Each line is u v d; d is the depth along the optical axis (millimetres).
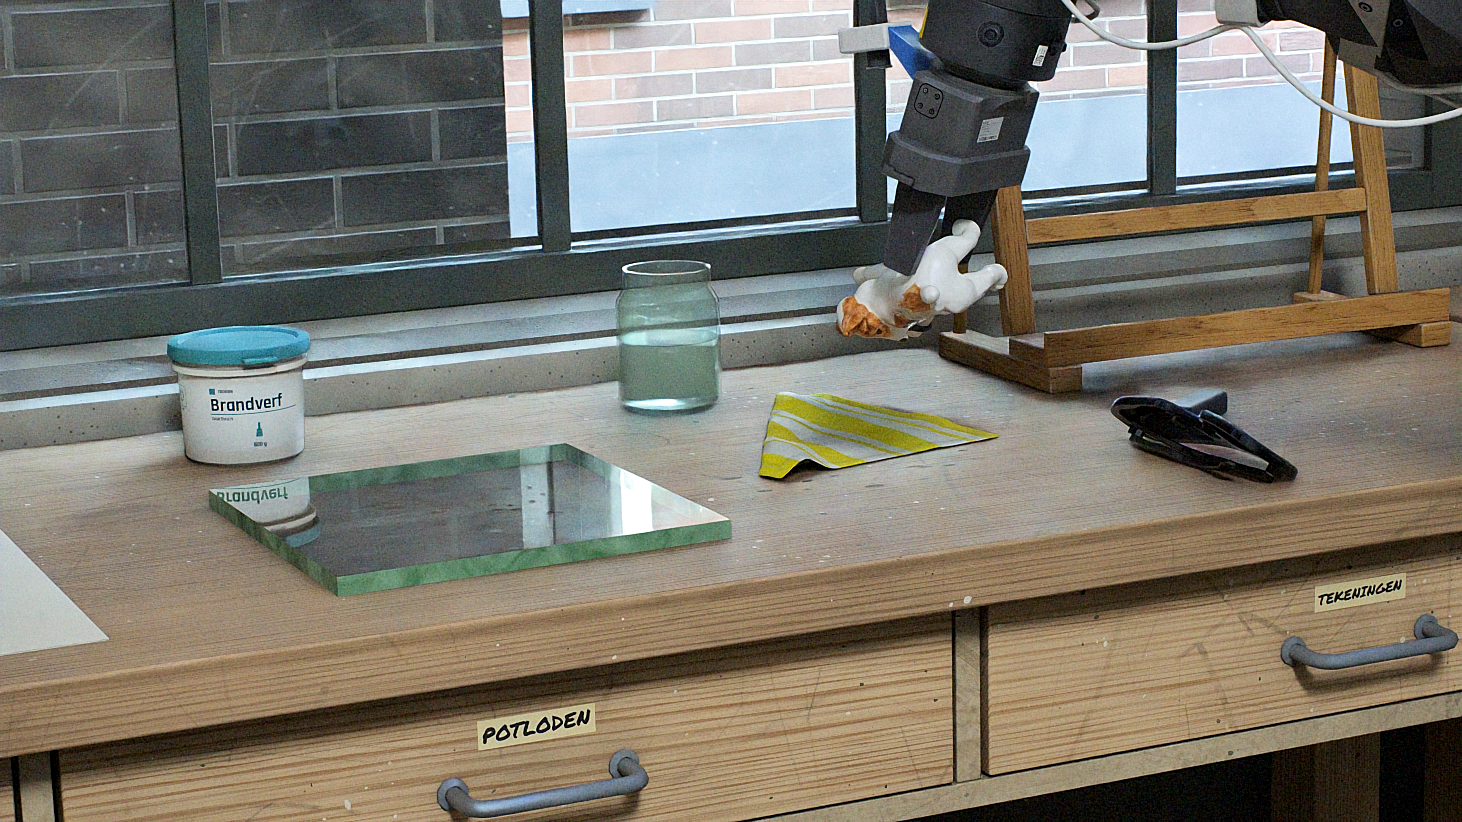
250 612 1708
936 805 1889
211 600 1736
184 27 2337
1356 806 2605
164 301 2366
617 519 1853
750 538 1846
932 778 1881
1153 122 2731
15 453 2142
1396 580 2009
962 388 2284
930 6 1814
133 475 2063
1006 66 1792
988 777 1904
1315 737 2007
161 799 1667
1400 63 1624
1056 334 2251
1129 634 1925
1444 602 2030
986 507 1909
